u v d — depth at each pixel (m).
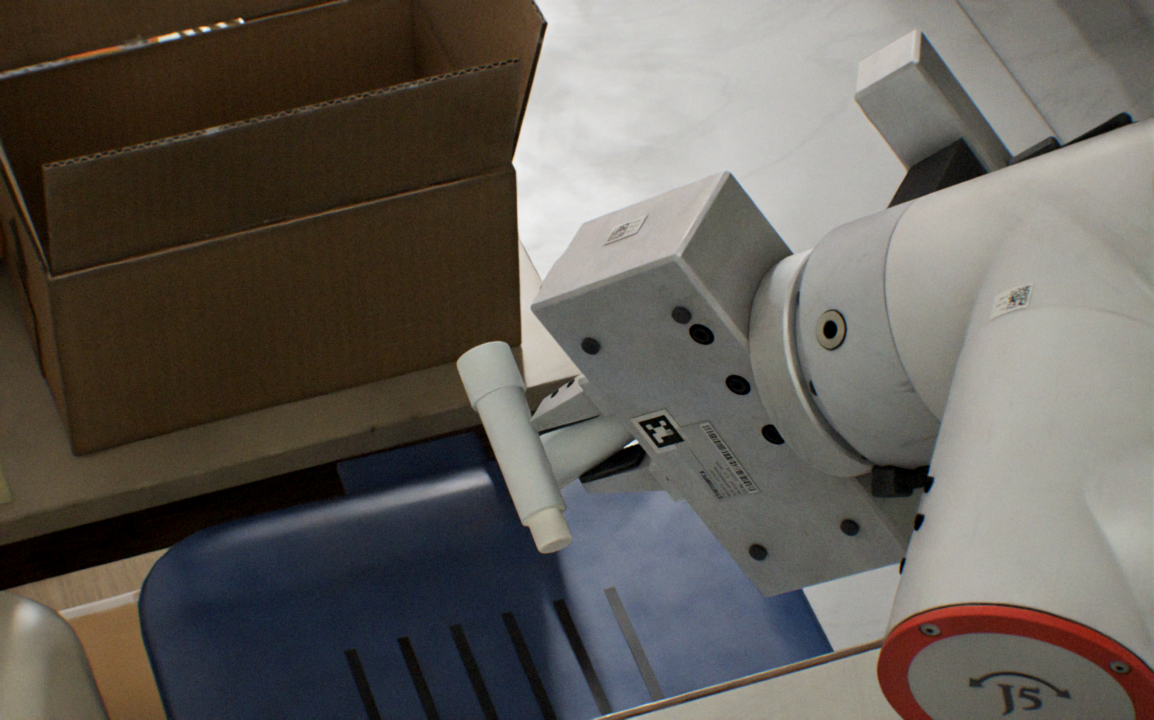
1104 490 0.904
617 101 2.943
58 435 1.957
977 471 0.918
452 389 1.981
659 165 2.877
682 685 1.742
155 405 1.937
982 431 0.927
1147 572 0.894
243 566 1.808
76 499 1.918
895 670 0.919
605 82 2.962
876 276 1.011
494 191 1.923
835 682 1.443
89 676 1.756
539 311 1.077
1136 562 0.895
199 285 1.892
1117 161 0.958
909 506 1.086
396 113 1.837
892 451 1.030
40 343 1.970
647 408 1.087
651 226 1.065
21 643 1.766
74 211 1.812
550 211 2.835
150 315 1.894
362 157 1.861
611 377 1.084
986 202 0.991
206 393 1.945
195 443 1.950
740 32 3.013
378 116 1.834
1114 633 0.885
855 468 1.055
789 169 2.871
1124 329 0.934
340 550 1.816
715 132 2.909
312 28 2.043
